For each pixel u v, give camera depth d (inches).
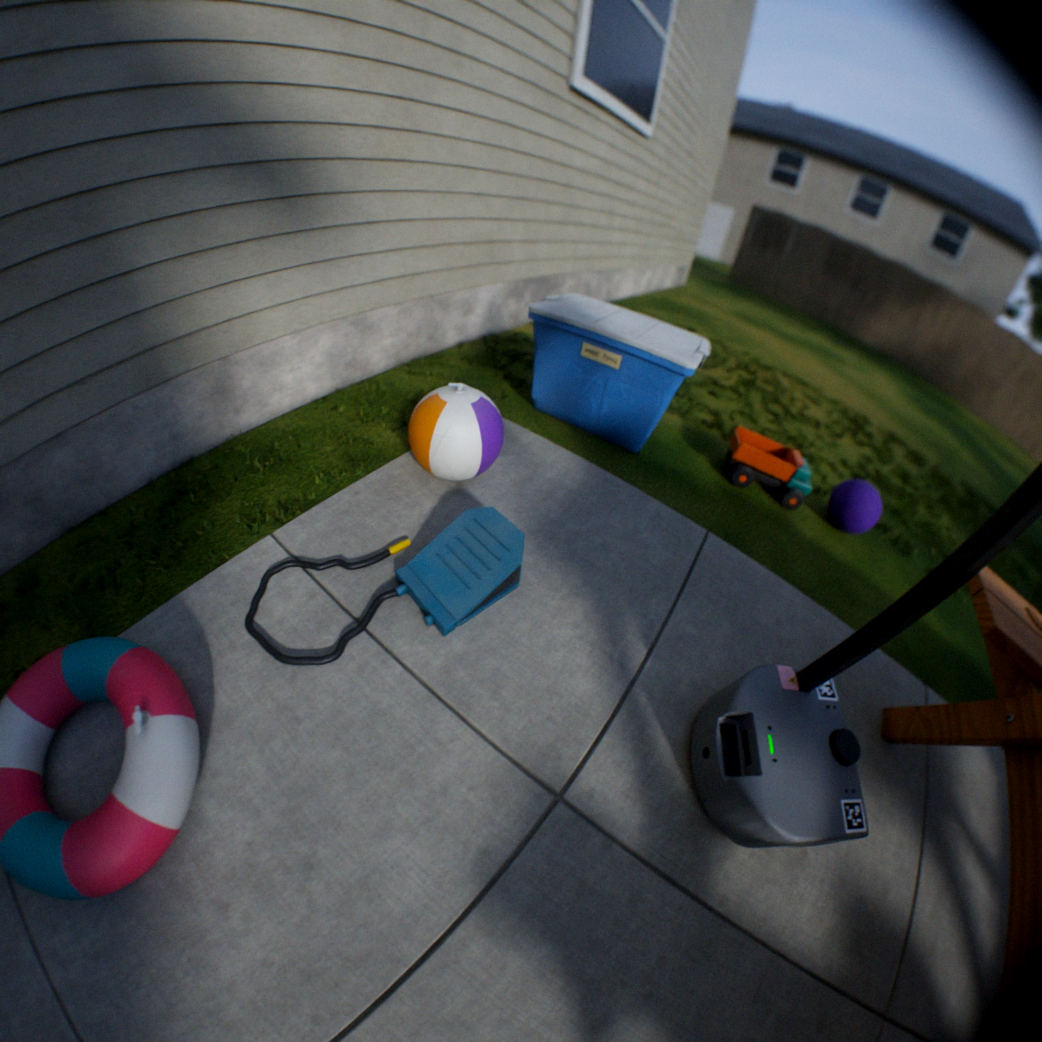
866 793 21.37
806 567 39.68
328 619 33.38
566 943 17.57
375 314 57.89
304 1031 13.33
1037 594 36.55
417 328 66.31
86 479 37.77
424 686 29.87
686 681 30.14
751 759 20.52
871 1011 9.63
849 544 43.10
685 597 36.26
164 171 25.90
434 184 49.30
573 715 28.39
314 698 28.55
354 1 23.59
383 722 27.67
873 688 28.15
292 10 21.32
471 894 19.89
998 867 12.39
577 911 18.93
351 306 53.69
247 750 25.31
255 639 31.10
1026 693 11.80
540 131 54.74
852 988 11.32
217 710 27.08
